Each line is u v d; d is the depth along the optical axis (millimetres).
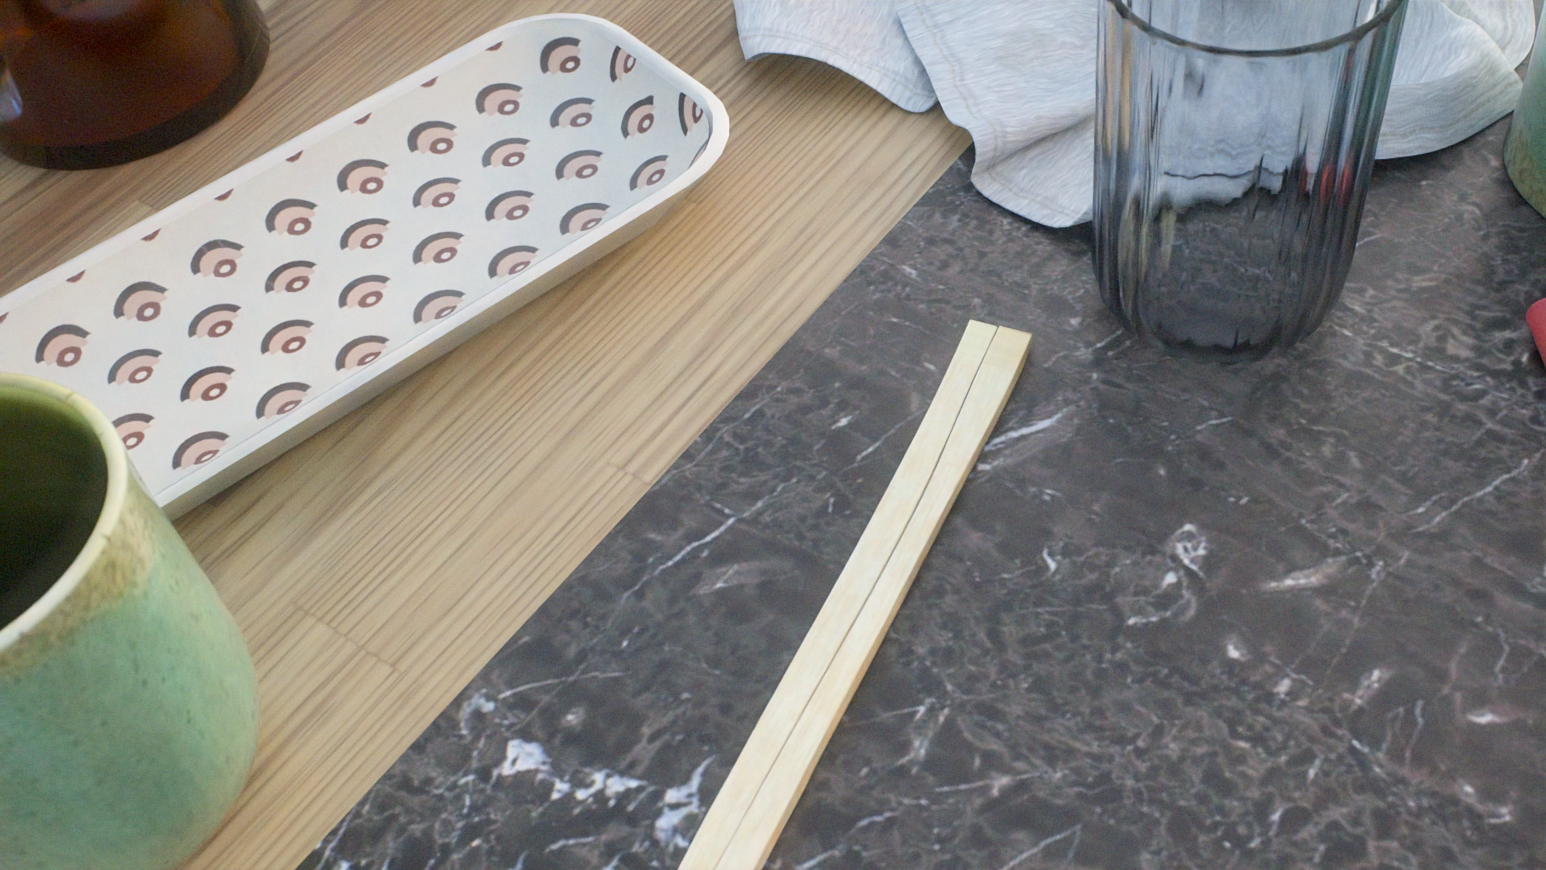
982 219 470
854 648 376
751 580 400
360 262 486
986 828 351
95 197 532
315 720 393
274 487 442
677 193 468
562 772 372
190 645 338
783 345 448
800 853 352
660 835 359
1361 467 399
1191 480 402
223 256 491
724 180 499
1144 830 346
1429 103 455
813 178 495
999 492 407
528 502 428
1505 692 356
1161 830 346
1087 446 413
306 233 497
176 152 542
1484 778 344
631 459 433
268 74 563
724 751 370
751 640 389
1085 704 367
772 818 351
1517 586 372
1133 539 393
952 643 381
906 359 439
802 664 375
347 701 395
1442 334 422
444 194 501
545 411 447
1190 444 410
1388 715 356
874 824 355
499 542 420
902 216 479
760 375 442
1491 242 440
